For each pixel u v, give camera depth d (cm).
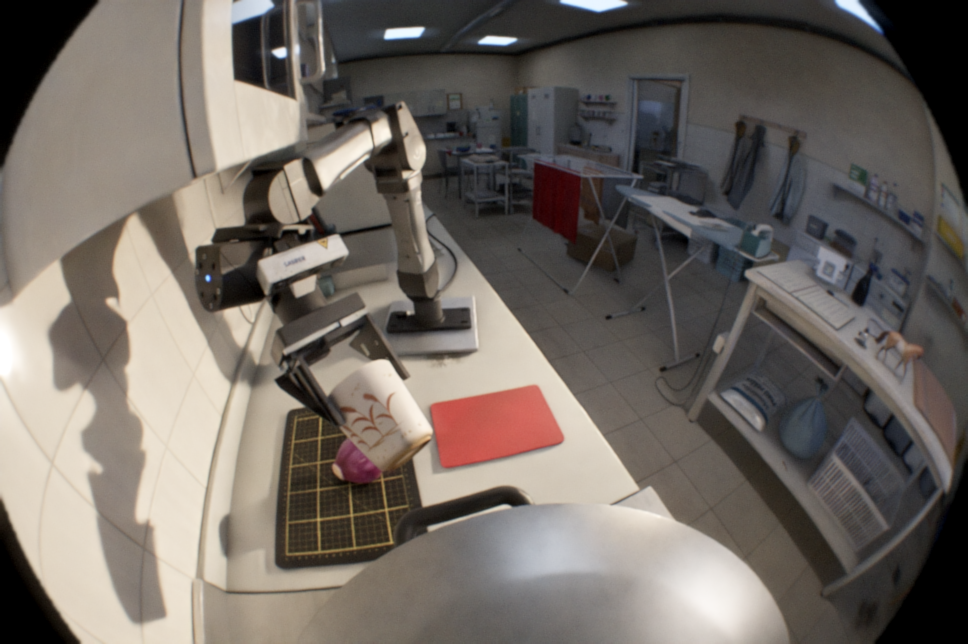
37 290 10.6
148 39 6.2
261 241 27.4
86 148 7.5
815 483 84.5
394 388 30.6
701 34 222.2
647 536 13.9
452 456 48.5
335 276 90.4
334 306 32.2
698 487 123.9
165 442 30.2
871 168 114.1
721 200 301.5
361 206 126.4
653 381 181.8
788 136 190.8
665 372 187.1
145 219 30.9
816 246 169.0
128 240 27.1
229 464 43.3
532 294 265.1
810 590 63.6
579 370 193.1
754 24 153.2
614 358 200.1
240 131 15.5
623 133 416.6
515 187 436.2
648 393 174.5
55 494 8.6
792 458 102.8
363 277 93.5
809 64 124.4
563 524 15.1
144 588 15.1
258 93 18.1
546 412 54.8
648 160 679.8
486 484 44.8
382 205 129.1
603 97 426.4
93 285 20.2
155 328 33.0
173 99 9.4
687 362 192.9
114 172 9.6
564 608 11.0
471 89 633.8
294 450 48.5
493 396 58.2
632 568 12.3
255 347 67.1
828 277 96.2
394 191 51.4
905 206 88.7
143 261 30.8
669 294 186.9
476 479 45.5
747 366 184.8
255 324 70.9
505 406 56.2
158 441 28.7
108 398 21.1
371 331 34.6
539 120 538.2
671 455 140.3
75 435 14.3
